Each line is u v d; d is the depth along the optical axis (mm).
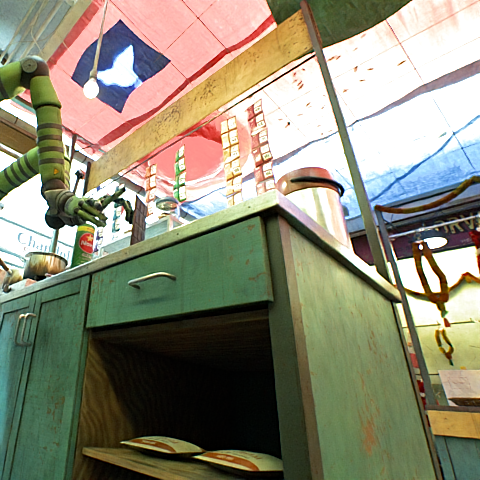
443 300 2377
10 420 981
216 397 1080
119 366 887
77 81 2645
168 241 721
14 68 1000
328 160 3011
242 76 1675
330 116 2608
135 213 907
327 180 875
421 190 3260
